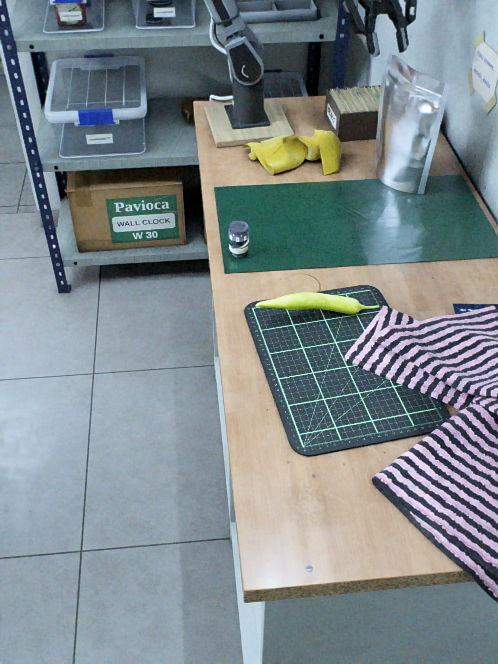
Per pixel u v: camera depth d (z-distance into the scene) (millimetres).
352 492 877
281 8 2043
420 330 1057
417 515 846
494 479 881
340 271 1180
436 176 1386
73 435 2044
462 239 1242
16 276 2546
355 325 1083
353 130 1467
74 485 1924
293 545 825
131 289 2499
